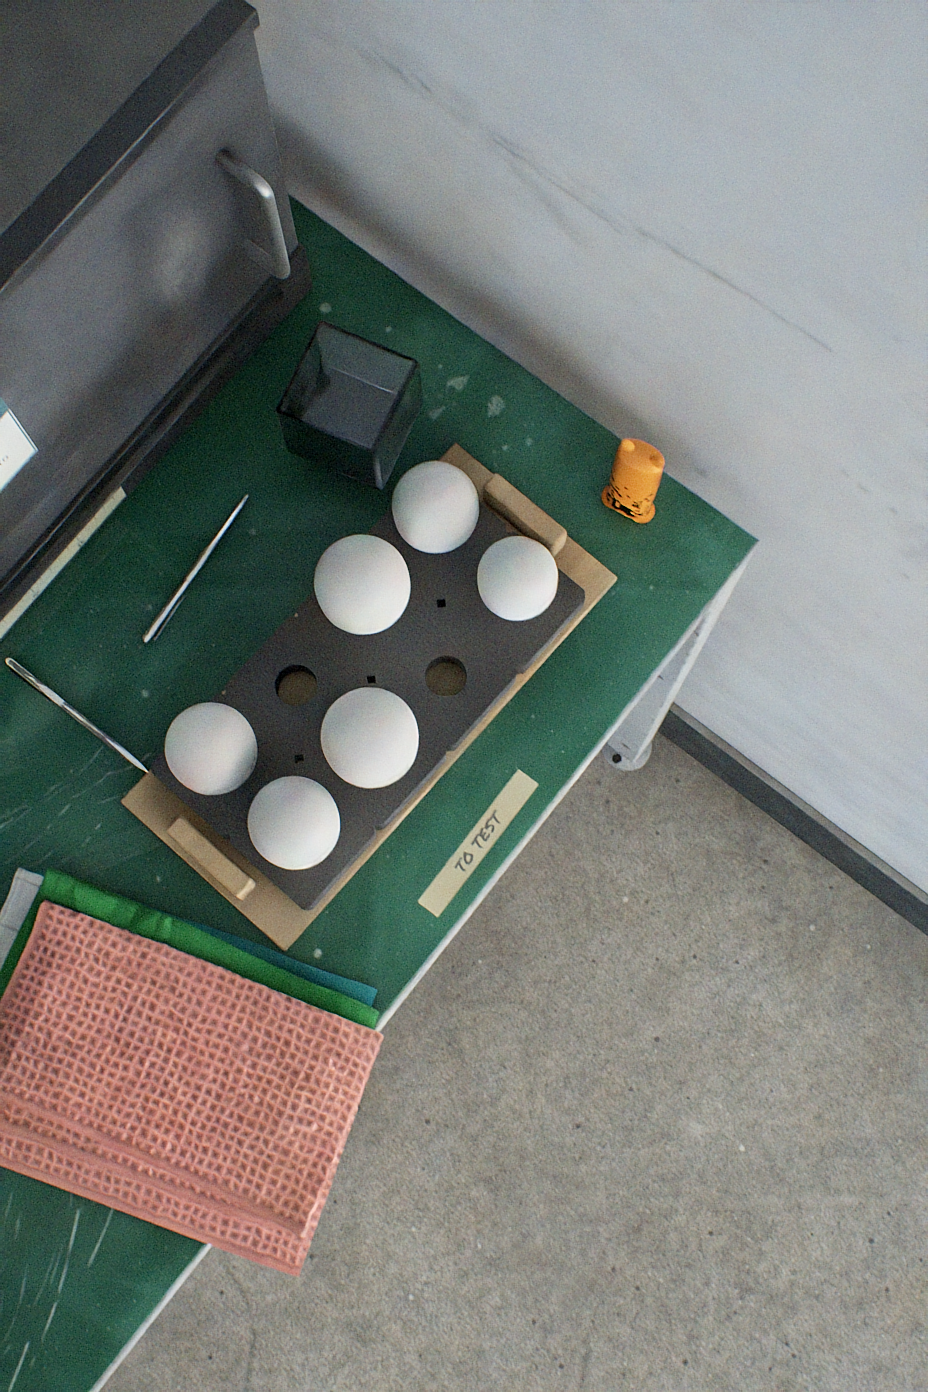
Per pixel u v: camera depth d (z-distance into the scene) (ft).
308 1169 3.574
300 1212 3.557
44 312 3.134
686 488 3.992
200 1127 3.583
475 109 3.379
